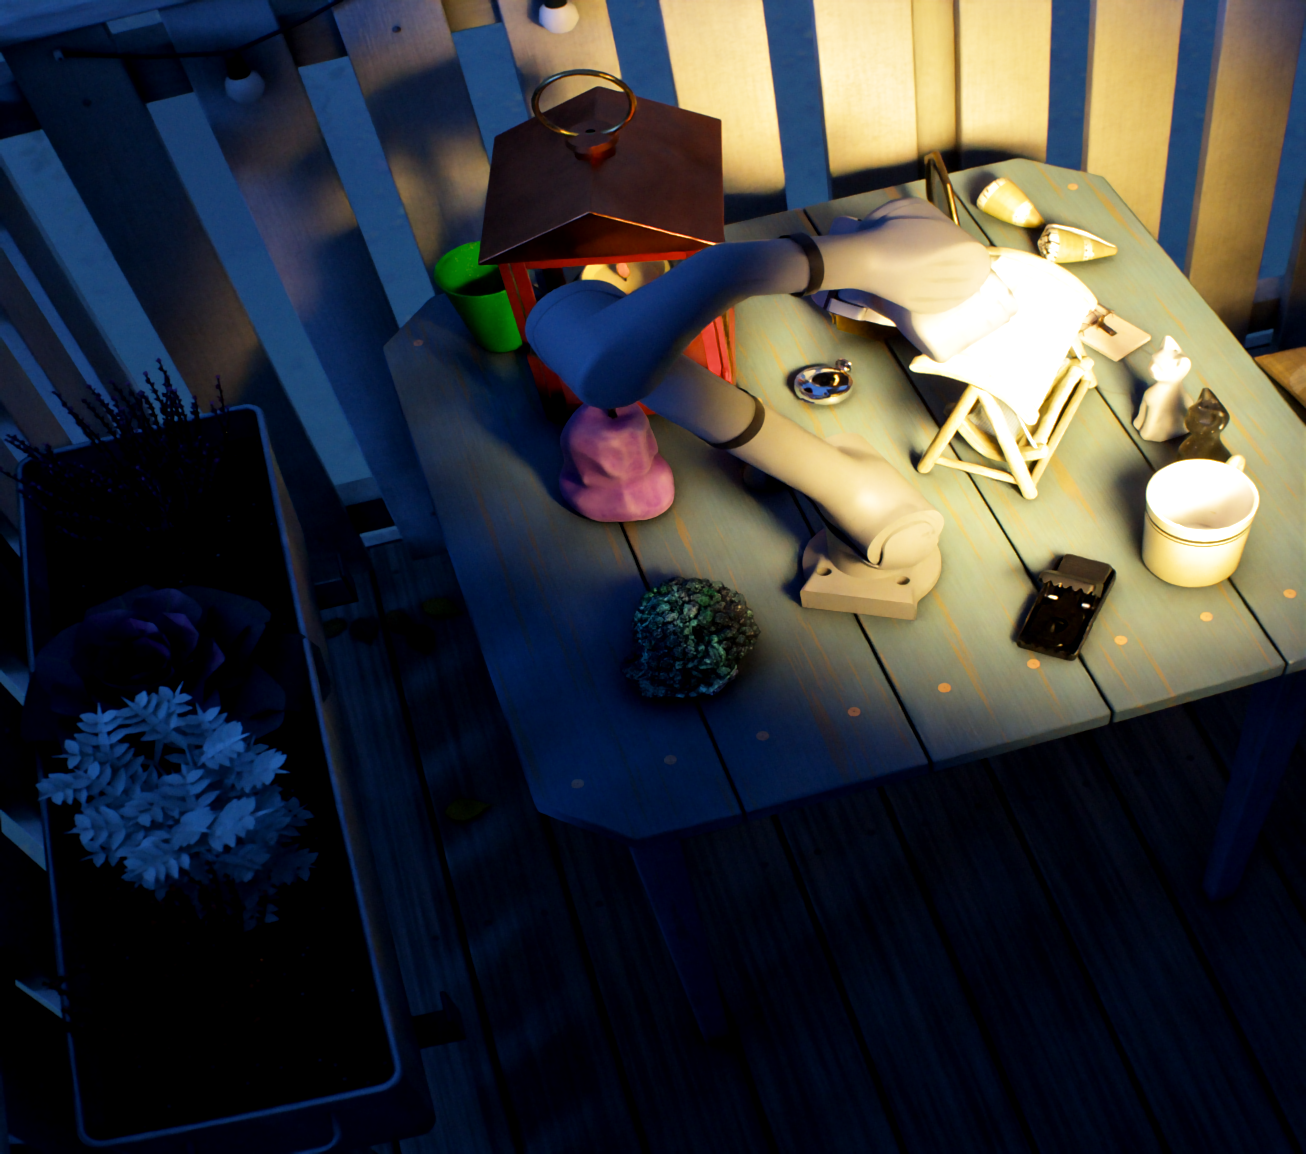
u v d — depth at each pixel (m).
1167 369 1.448
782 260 1.106
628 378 1.090
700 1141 1.882
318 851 1.072
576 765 1.388
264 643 1.147
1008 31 1.802
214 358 1.969
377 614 2.394
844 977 1.985
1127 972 1.945
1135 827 2.076
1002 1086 1.879
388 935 1.125
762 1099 1.905
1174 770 2.099
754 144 1.869
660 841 1.351
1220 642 1.387
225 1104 0.973
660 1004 1.991
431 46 1.671
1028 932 1.991
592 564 1.512
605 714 1.415
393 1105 0.978
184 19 1.581
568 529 1.539
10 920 1.064
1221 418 1.393
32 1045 1.023
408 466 2.204
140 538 1.250
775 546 1.501
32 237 1.701
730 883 2.078
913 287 1.153
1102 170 2.010
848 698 1.397
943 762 1.356
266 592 1.205
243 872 0.955
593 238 1.389
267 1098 0.971
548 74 1.731
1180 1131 1.820
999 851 2.061
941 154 1.965
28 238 1.683
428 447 1.620
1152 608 1.415
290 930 1.040
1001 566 1.459
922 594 1.444
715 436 1.210
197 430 1.193
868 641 1.436
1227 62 1.900
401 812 2.193
